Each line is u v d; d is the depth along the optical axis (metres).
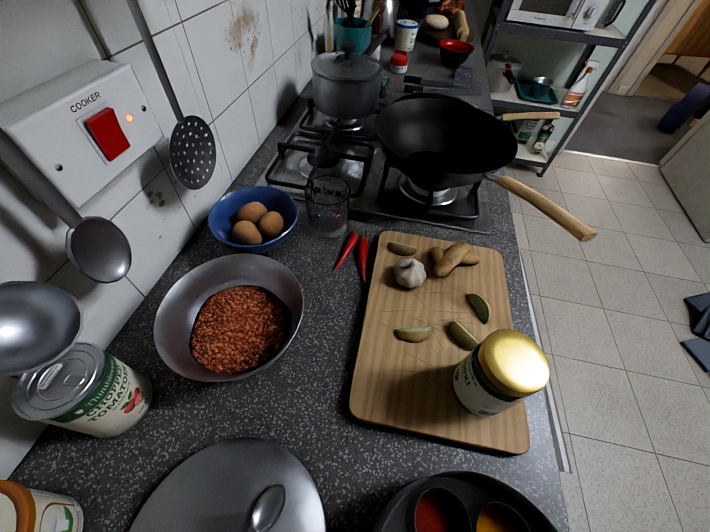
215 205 0.526
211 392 0.398
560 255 1.830
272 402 0.395
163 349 0.357
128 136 0.341
